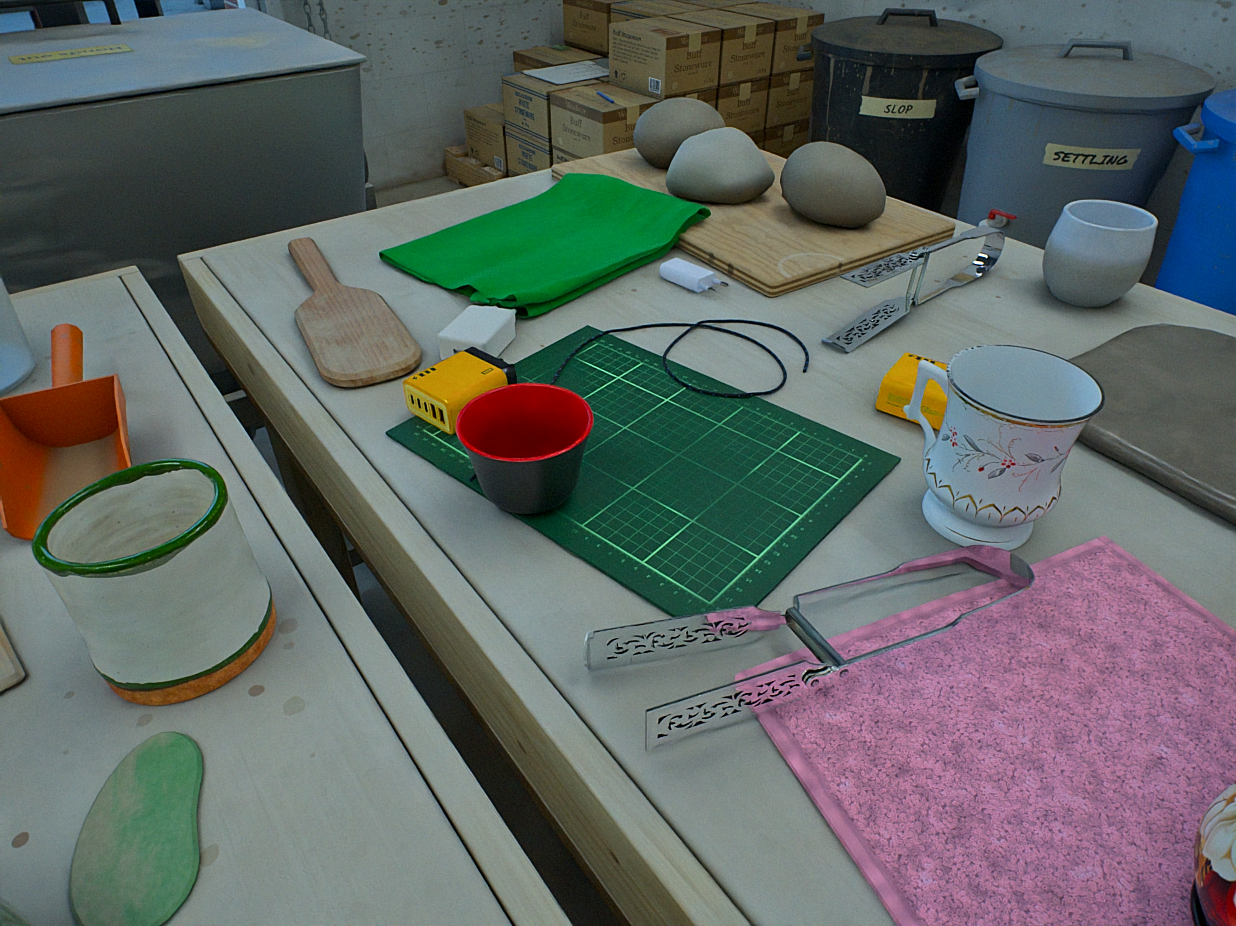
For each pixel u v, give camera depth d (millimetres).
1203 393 617
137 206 987
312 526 1019
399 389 656
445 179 3398
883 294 787
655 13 2794
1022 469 462
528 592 479
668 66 2509
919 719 405
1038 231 2046
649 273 827
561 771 410
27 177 905
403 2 3009
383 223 938
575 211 937
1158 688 419
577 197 958
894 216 905
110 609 375
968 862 348
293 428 677
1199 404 603
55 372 595
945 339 717
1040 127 1911
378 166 3252
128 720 411
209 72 972
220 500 397
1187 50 2073
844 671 405
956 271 828
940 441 498
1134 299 776
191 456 586
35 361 694
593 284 796
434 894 343
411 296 789
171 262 1048
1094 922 329
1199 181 1755
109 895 339
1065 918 330
